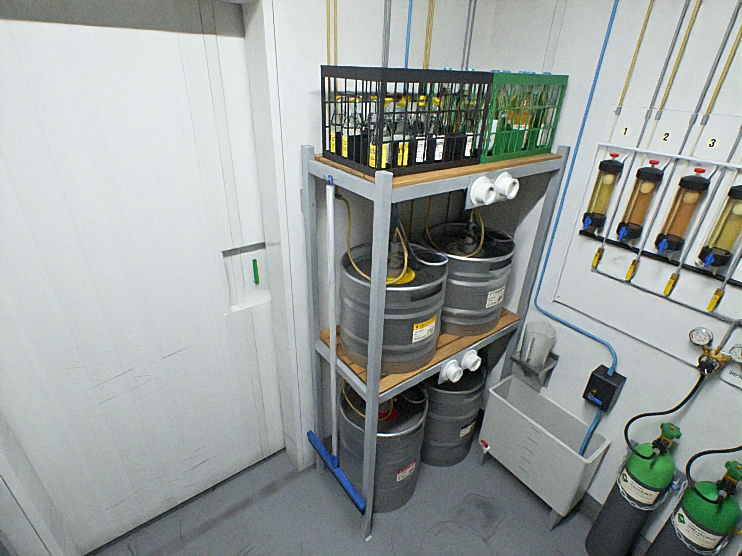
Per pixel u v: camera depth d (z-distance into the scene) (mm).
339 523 1777
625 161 1325
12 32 925
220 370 1658
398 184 1021
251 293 1651
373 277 1126
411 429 1608
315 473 1988
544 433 1657
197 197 1324
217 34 1174
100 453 1479
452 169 1177
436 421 1904
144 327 1391
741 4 1032
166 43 1108
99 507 1568
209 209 1364
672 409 1350
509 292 1868
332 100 1301
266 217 1449
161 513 1772
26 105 988
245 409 1828
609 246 1437
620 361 1530
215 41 1178
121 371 1403
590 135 1406
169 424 1612
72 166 1091
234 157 1345
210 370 1628
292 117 1242
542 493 1753
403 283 1401
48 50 973
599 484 1747
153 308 1383
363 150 1073
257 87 1226
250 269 1603
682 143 1182
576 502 1734
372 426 1391
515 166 1304
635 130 1280
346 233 1561
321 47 1210
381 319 1186
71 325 1247
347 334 1440
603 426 1659
